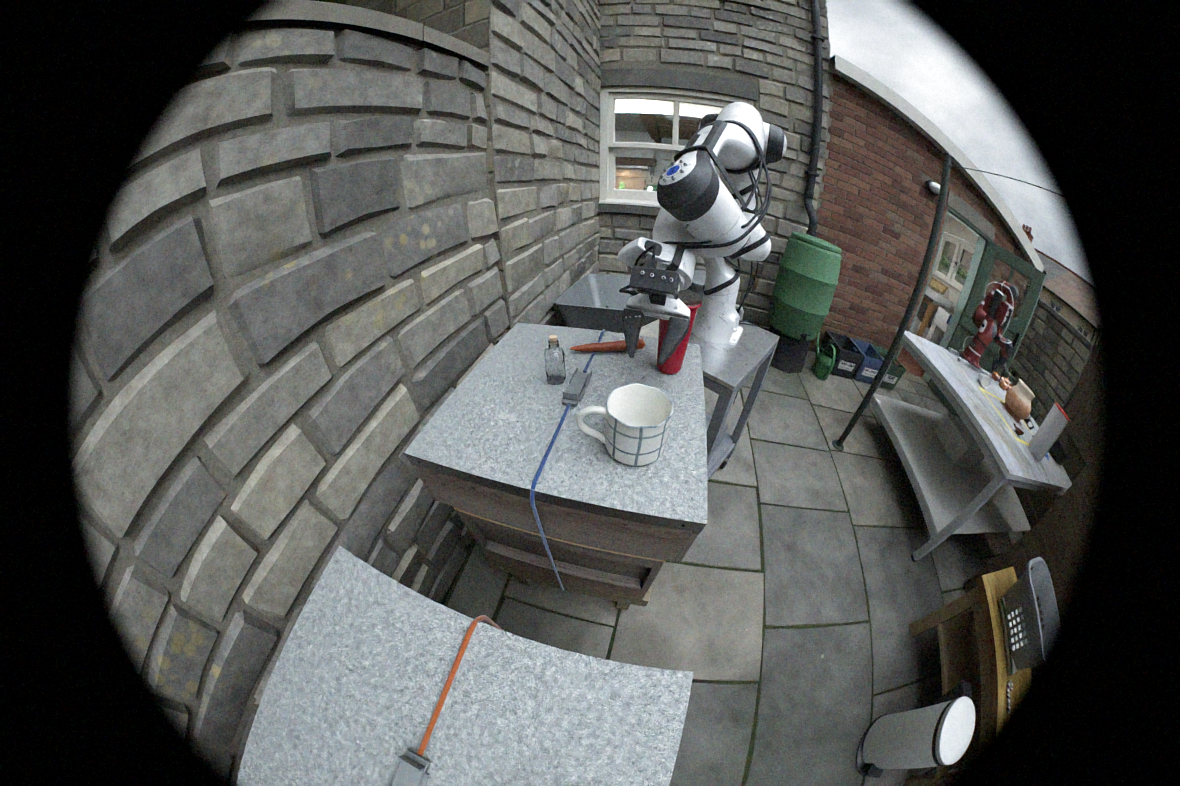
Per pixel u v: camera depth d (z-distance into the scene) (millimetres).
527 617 991
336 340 498
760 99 1275
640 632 947
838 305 2150
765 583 1043
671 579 1102
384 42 238
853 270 1895
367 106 324
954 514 840
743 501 1363
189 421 195
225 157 123
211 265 192
